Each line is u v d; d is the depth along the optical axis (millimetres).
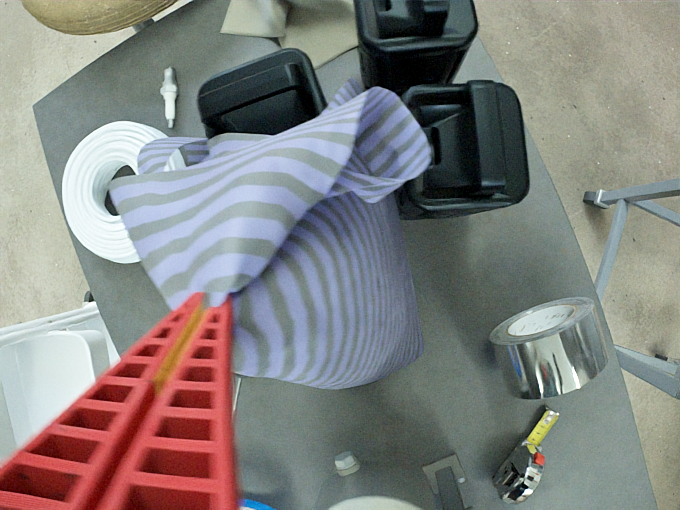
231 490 61
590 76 1095
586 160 1102
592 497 514
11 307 1252
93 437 69
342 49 532
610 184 1096
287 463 548
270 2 494
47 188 1231
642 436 1094
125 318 562
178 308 122
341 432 541
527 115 1113
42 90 1231
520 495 458
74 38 1219
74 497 54
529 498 522
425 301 530
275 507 550
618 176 1094
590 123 1098
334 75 535
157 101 554
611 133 1093
